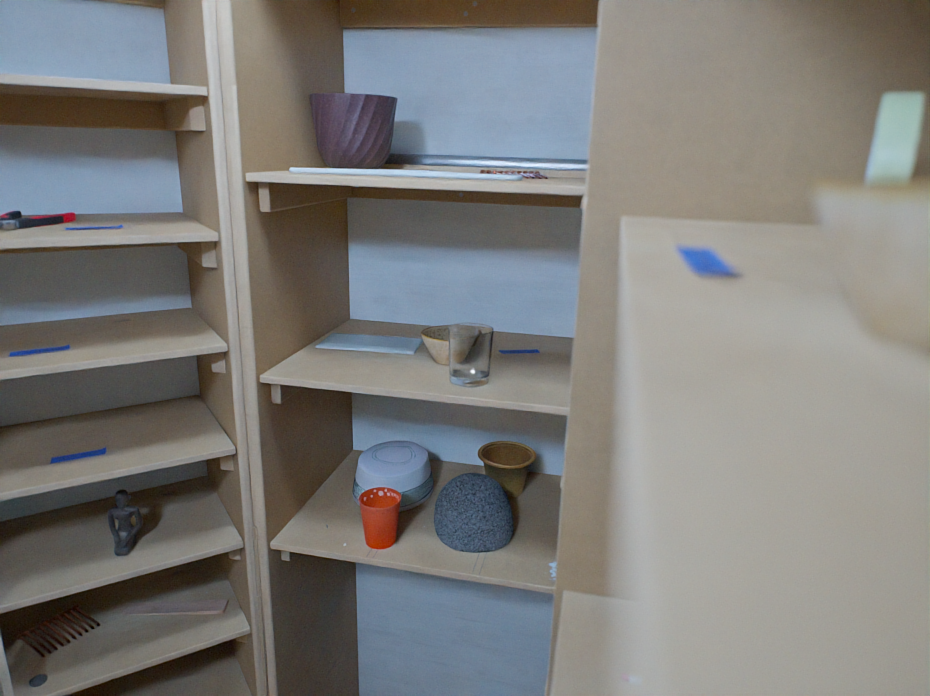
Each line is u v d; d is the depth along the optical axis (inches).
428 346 48.68
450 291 58.82
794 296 13.01
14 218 43.43
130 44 47.77
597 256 28.60
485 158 53.13
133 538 48.30
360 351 51.88
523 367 49.25
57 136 46.86
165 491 56.20
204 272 48.52
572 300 56.72
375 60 54.65
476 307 58.72
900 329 9.54
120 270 51.22
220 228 42.61
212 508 53.83
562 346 54.77
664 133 26.68
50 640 49.85
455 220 56.95
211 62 39.70
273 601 51.29
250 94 41.80
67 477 42.45
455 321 59.51
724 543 4.70
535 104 52.96
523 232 56.00
